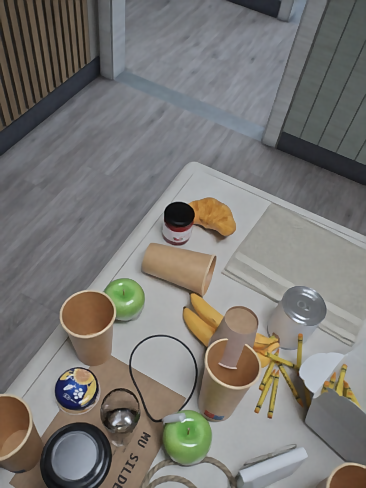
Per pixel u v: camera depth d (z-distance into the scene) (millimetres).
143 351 831
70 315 756
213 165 2194
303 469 737
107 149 2185
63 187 2009
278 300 914
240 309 744
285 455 684
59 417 743
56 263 1768
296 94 2048
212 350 718
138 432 742
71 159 2119
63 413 748
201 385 739
